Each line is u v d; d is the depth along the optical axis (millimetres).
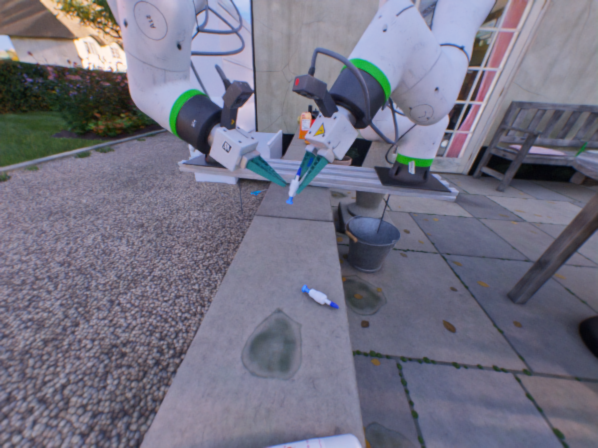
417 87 397
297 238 579
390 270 1302
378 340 925
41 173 2116
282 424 255
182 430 246
